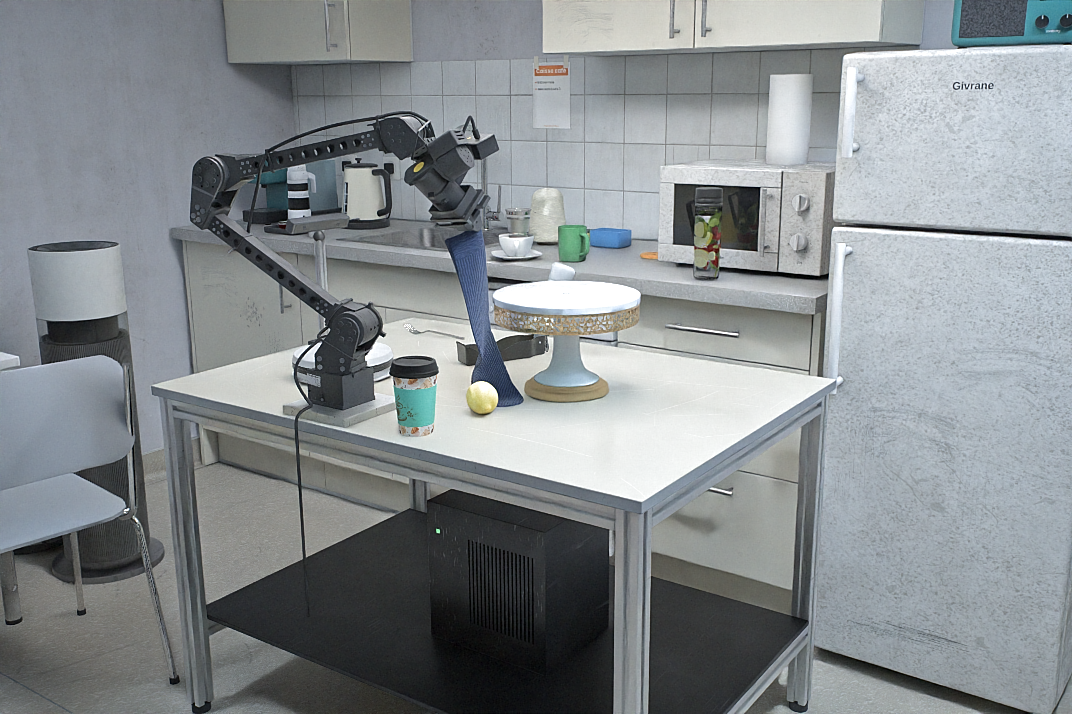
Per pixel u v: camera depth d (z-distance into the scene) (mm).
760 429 1963
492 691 2103
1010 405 2252
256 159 1999
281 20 3726
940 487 2375
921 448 2382
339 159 4153
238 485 3875
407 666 2197
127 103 3666
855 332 2417
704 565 2836
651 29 2901
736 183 2737
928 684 2553
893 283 2344
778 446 2636
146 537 3238
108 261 2988
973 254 2234
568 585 2180
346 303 2035
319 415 2009
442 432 1947
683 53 3218
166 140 3807
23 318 3475
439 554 2258
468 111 3734
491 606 2201
